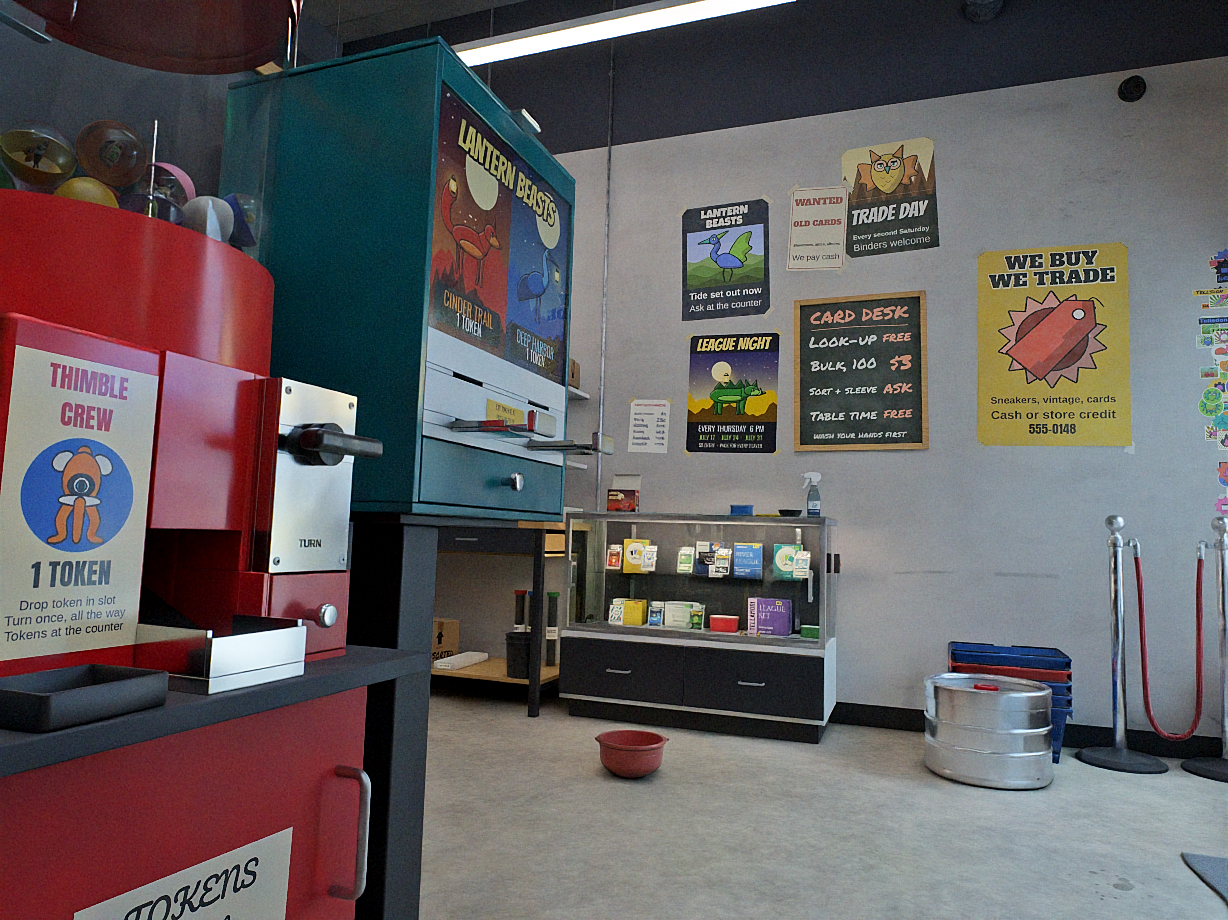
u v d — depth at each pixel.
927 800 2.643
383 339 0.972
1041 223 3.649
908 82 3.926
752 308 4.086
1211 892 1.972
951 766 2.869
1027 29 3.755
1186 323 3.407
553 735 3.357
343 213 1.014
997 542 3.581
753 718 3.443
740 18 4.273
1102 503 3.451
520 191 1.206
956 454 3.678
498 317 1.141
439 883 1.909
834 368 3.902
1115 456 3.452
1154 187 3.502
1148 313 3.462
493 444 1.113
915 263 3.828
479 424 1.000
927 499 3.702
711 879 1.981
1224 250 3.383
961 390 3.698
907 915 1.815
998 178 3.734
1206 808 2.626
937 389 3.736
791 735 3.381
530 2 4.756
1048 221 3.640
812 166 4.053
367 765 1.116
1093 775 2.985
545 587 4.335
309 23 4.943
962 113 3.821
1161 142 3.509
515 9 4.789
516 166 1.194
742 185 4.174
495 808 2.444
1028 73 3.734
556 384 1.309
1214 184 3.421
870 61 4.003
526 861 2.055
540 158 1.257
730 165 4.208
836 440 3.864
